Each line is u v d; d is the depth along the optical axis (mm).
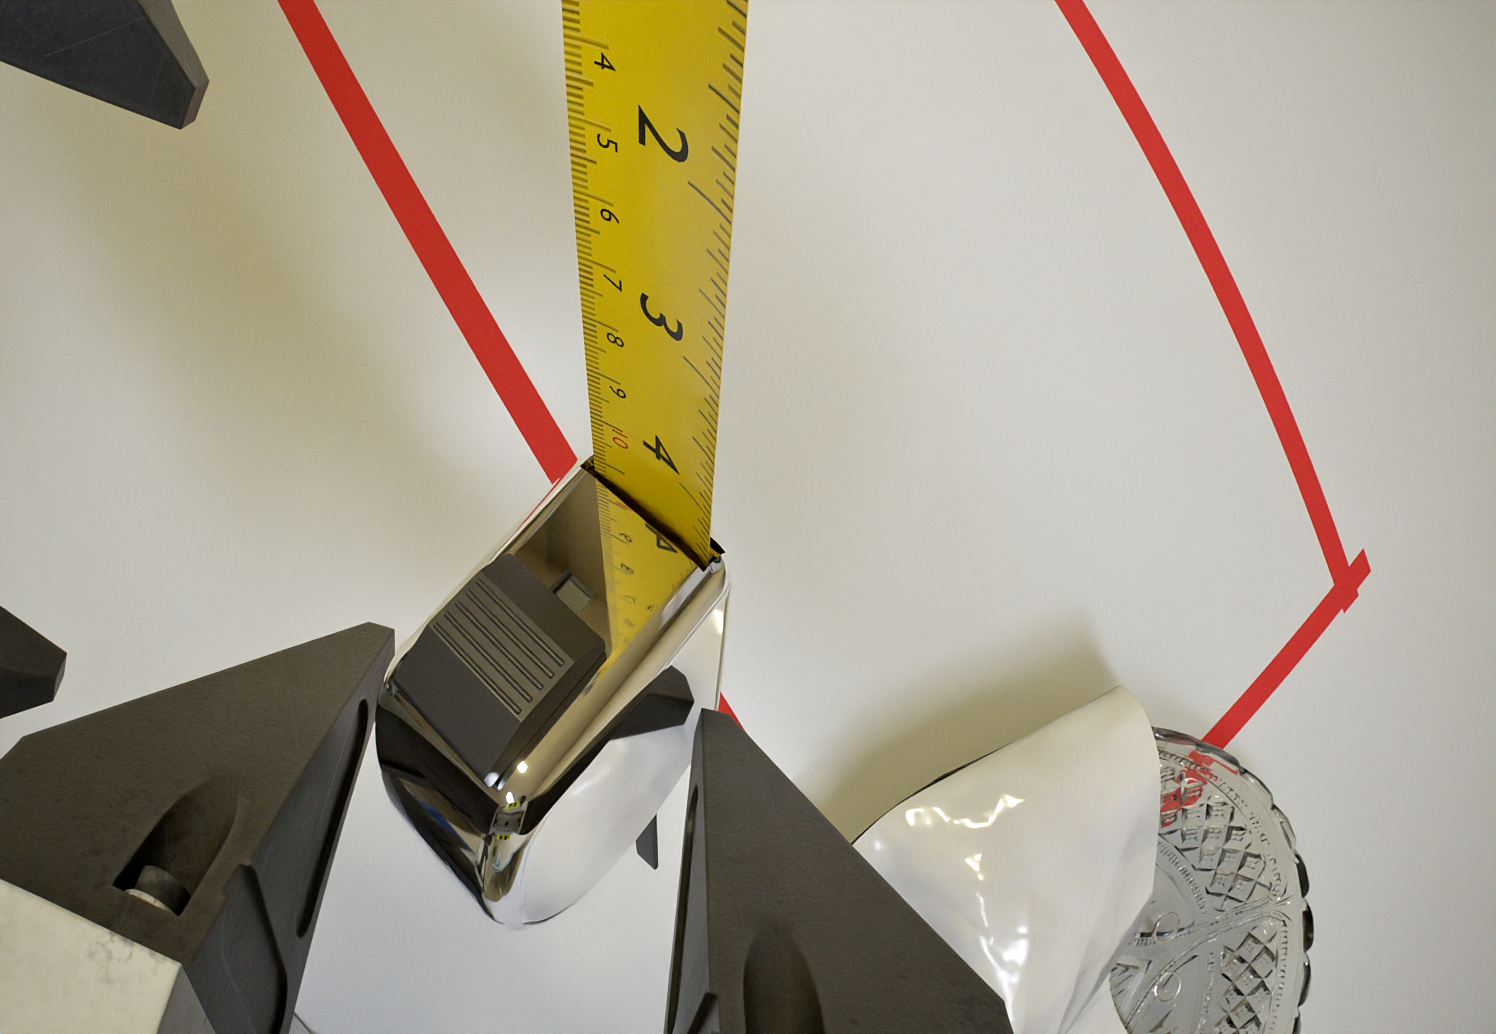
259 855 76
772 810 107
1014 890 270
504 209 305
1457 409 343
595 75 72
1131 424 328
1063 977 272
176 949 61
